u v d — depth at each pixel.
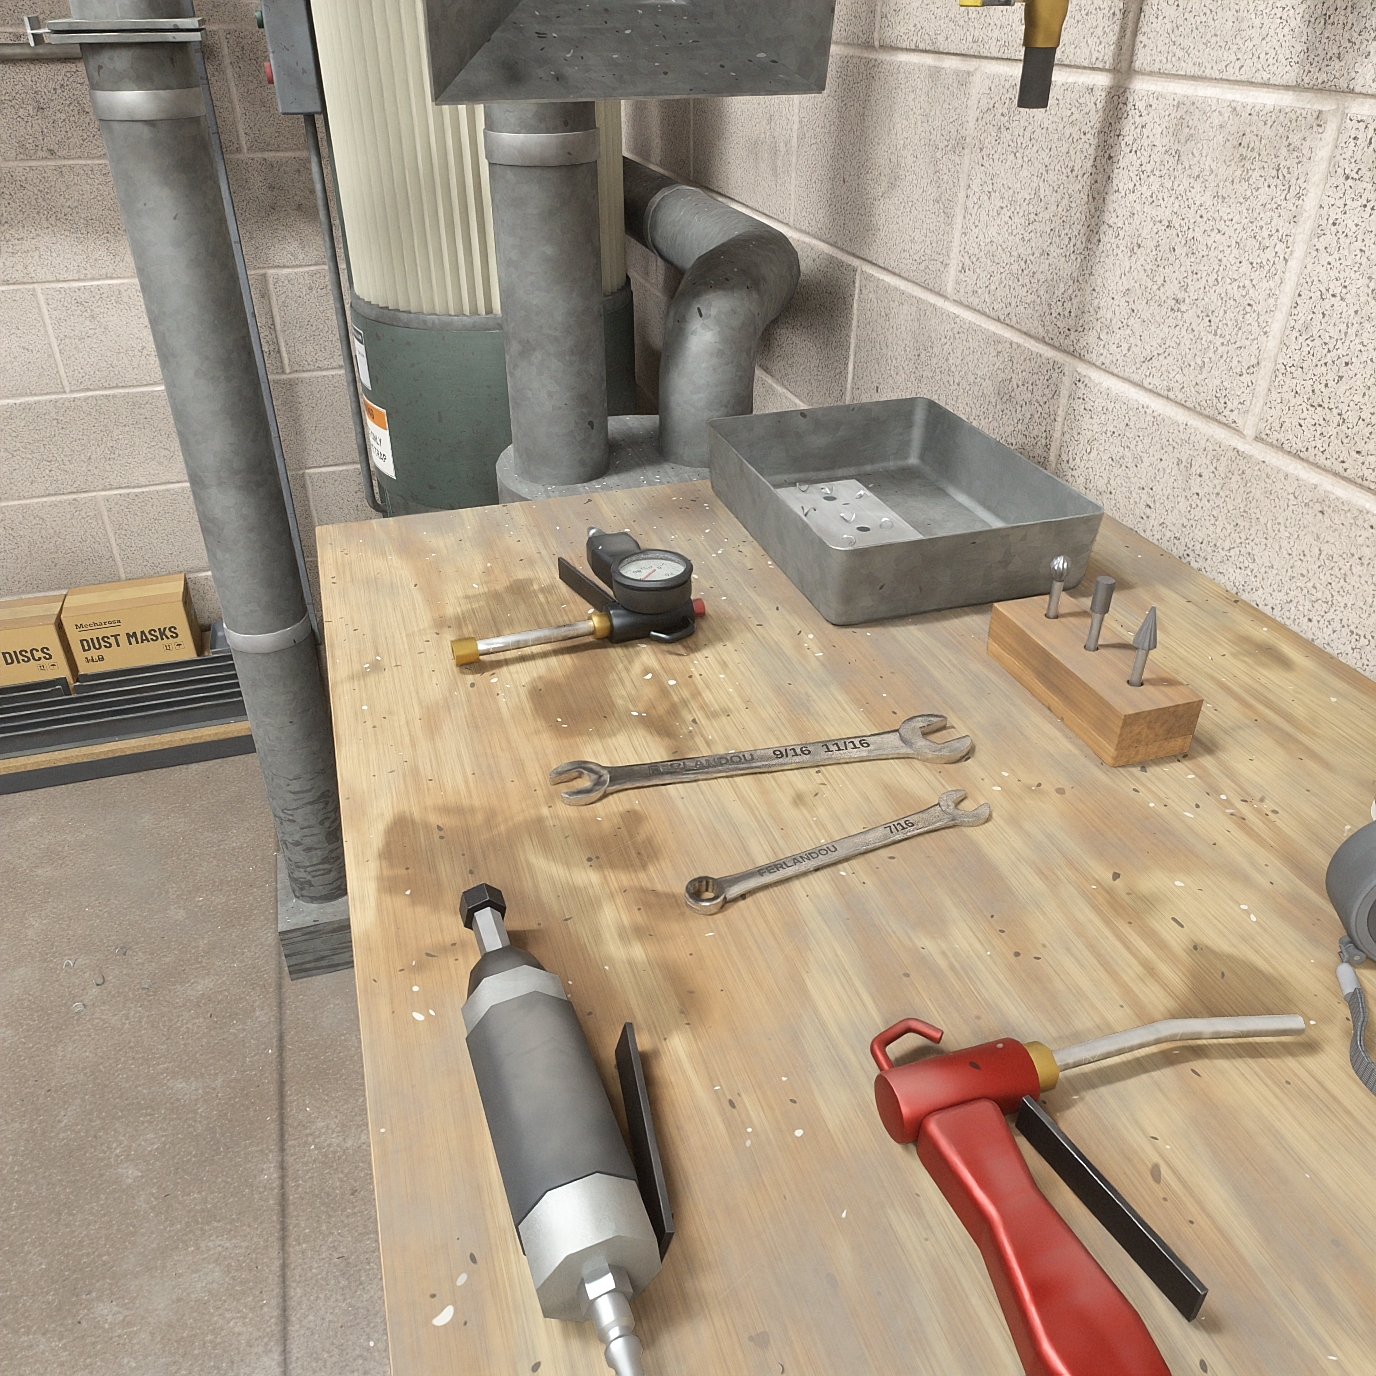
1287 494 0.728
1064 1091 0.425
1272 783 0.588
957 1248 0.372
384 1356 1.196
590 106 0.999
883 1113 0.408
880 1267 0.367
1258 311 0.726
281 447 2.257
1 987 1.638
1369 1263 0.368
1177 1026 0.431
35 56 1.875
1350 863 0.467
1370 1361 0.342
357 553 0.830
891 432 0.956
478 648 0.681
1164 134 0.780
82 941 1.717
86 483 2.268
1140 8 0.783
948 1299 0.358
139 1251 1.296
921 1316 0.353
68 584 2.360
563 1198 0.346
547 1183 0.350
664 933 0.497
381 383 1.531
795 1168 0.398
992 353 1.026
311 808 1.553
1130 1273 0.365
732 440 0.916
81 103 1.950
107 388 2.192
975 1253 0.371
